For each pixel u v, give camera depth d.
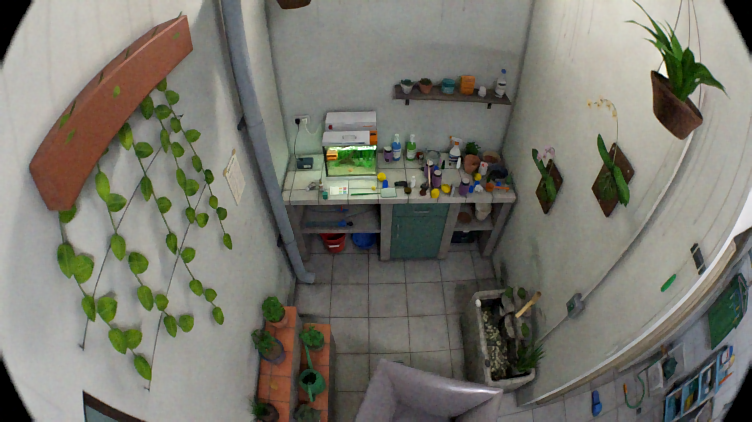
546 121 1.752
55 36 0.218
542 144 1.834
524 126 2.074
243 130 1.555
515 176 2.290
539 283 1.889
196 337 1.001
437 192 2.189
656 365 1.717
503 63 1.980
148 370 0.617
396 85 2.128
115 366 0.509
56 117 0.340
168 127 0.870
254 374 1.525
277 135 2.186
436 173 2.218
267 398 1.476
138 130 0.705
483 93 2.027
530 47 1.800
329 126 2.174
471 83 2.008
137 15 0.554
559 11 1.333
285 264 2.380
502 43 1.865
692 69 0.317
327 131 2.213
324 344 1.962
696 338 1.490
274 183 1.820
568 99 1.466
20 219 0.230
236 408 1.210
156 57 0.580
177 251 0.944
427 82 2.003
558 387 1.452
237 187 1.492
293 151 2.540
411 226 2.501
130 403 0.512
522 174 2.165
